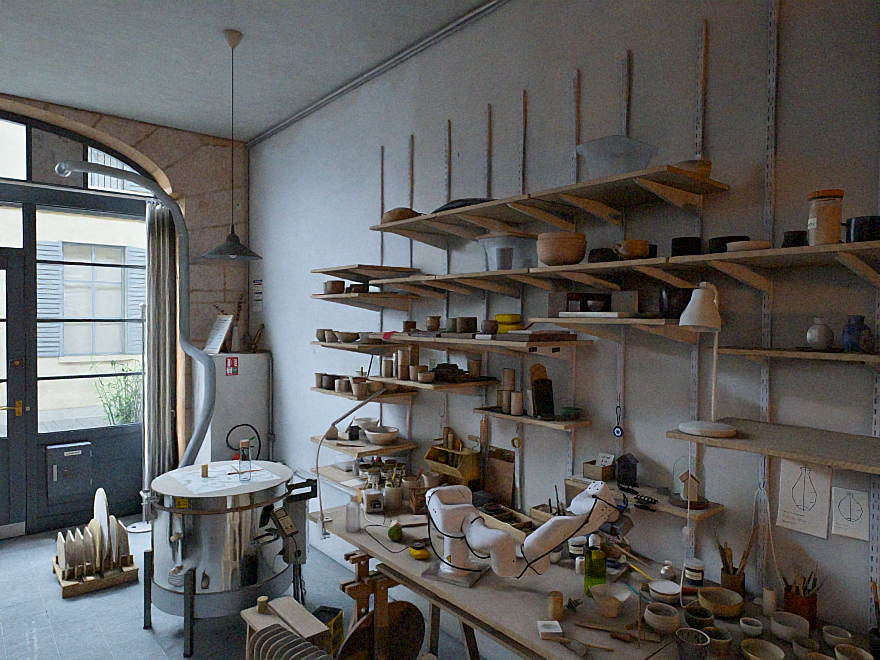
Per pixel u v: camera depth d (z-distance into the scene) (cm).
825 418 187.1
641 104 236.3
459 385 279.3
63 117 461.3
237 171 548.9
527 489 285.3
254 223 543.2
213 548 311.1
